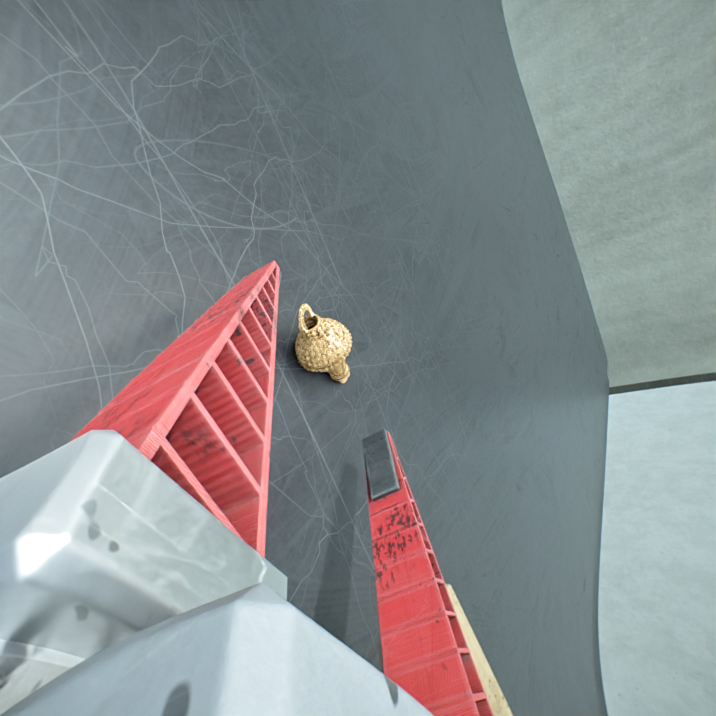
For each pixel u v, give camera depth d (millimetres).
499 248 446
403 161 301
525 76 1240
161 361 74
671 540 911
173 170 148
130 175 134
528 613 318
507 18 1208
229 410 61
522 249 524
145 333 129
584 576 460
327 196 219
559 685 335
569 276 761
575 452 533
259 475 57
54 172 117
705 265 1230
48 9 129
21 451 99
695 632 766
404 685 105
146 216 136
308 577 160
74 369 111
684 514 955
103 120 131
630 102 1158
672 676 728
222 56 178
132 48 145
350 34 276
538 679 307
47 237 112
